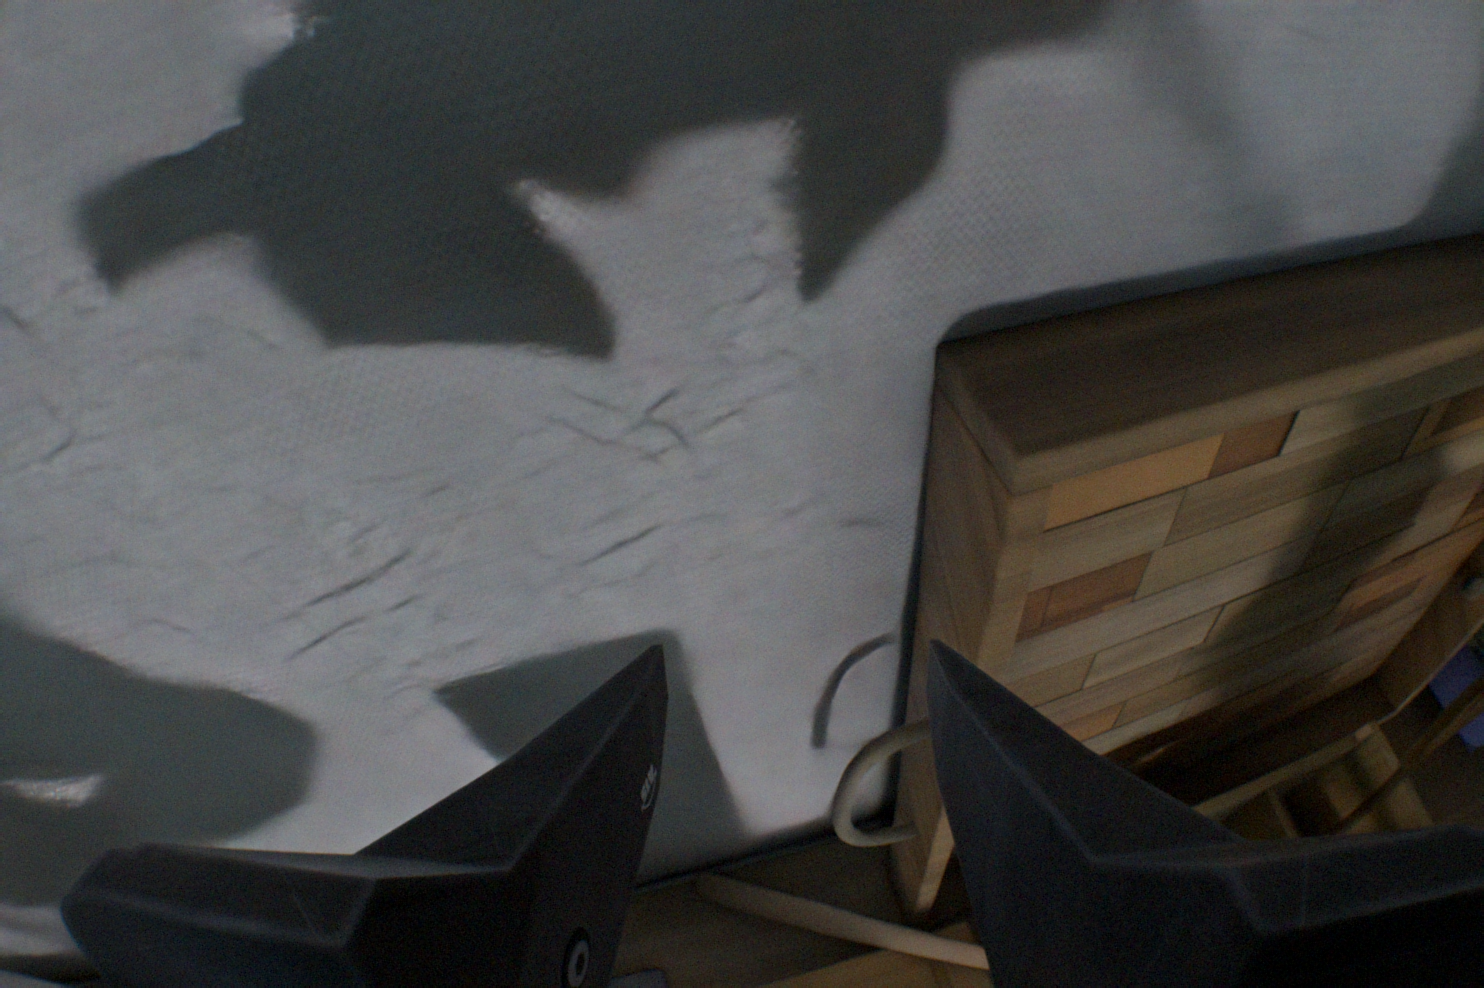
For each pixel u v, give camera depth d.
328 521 0.177
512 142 0.124
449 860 0.070
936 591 0.238
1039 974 0.077
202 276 0.123
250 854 0.055
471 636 0.228
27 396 0.126
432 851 0.071
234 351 0.136
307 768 0.265
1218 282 0.197
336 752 0.261
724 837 0.448
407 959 0.052
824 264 0.162
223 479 0.158
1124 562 0.267
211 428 0.147
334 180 0.119
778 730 0.341
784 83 0.129
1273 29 0.139
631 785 0.103
